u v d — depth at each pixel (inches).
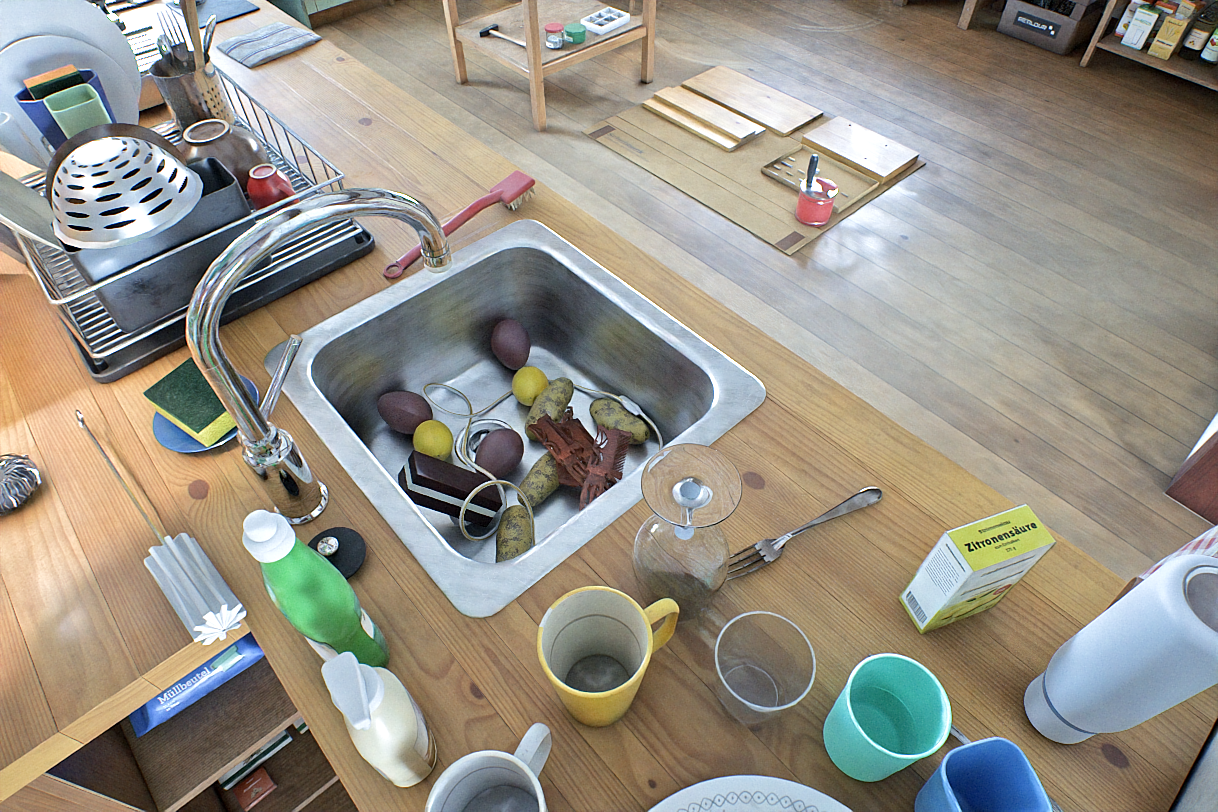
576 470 36.98
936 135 113.53
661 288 37.20
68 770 26.80
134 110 42.50
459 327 40.62
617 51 132.94
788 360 33.89
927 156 109.56
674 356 35.03
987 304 88.12
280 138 47.19
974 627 25.48
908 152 107.27
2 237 38.42
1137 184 104.97
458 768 19.45
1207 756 22.38
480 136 113.96
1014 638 25.19
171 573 25.11
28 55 37.58
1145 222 98.94
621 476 36.86
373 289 37.37
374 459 30.41
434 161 45.09
